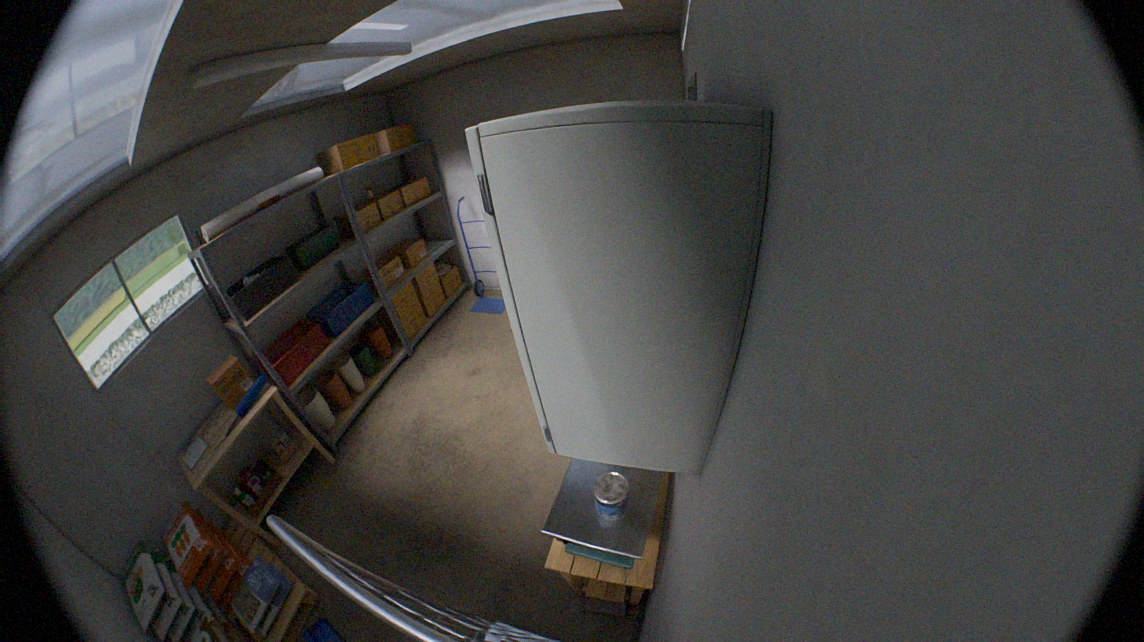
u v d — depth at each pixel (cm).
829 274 13.8
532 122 26.7
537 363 45.0
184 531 80.0
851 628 5.6
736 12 26.4
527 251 34.9
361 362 254.5
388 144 247.0
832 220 13.2
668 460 51.4
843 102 10.3
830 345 13.3
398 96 271.7
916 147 6.2
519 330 42.2
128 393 76.5
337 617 110.5
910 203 7.1
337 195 246.0
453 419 236.4
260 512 139.4
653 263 32.0
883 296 9.0
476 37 160.7
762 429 22.7
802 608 9.2
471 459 207.2
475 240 356.6
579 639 113.7
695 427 44.8
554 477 193.0
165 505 86.0
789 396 18.1
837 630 6.3
